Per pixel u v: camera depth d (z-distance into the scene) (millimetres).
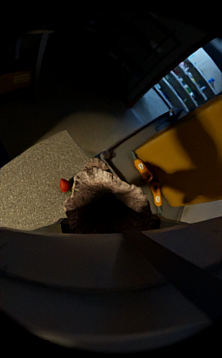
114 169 382
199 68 2071
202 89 2342
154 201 440
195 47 772
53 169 231
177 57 1007
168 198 485
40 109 1084
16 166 188
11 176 179
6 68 597
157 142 364
